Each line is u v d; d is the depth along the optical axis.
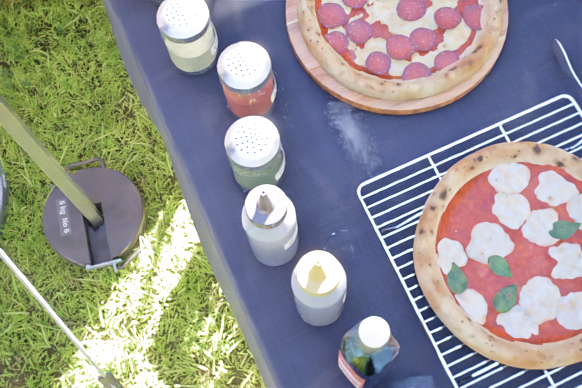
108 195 1.755
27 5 1.978
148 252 1.765
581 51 1.078
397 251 0.990
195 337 1.690
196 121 1.053
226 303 1.725
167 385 1.669
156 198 1.805
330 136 1.043
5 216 1.781
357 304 0.970
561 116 1.046
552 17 1.096
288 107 1.057
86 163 1.783
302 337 0.958
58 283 1.726
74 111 1.870
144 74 1.078
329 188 1.019
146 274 1.748
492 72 1.069
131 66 1.153
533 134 1.039
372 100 1.040
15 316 1.708
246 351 1.690
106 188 1.761
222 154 1.037
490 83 1.064
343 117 1.051
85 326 1.713
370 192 1.016
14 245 1.763
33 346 1.688
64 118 1.875
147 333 1.706
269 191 0.861
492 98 1.057
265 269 0.986
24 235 1.782
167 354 1.691
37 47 1.938
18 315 1.713
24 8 1.975
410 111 1.040
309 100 1.060
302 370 0.944
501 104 1.054
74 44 1.939
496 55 1.059
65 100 1.873
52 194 1.759
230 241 0.998
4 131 1.851
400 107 1.036
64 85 1.885
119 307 1.692
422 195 0.990
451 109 1.053
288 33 1.077
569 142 1.034
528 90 1.060
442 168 1.026
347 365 0.840
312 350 0.952
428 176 1.023
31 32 1.952
